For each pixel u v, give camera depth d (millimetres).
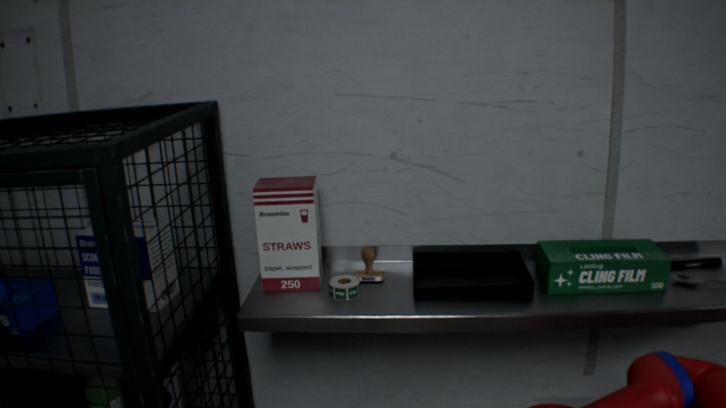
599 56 1129
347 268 1283
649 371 806
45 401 1418
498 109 1183
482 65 1156
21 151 759
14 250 1380
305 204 1121
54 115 1204
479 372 1391
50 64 1214
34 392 1456
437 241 1288
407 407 1439
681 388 778
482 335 1357
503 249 1279
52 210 1333
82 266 1096
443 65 1162
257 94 1209
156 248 1091
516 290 1092
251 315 1086
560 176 1219
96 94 1231
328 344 1394
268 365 1427
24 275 1294
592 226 1250
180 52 1189
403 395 1428
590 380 1380
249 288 1360
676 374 799
